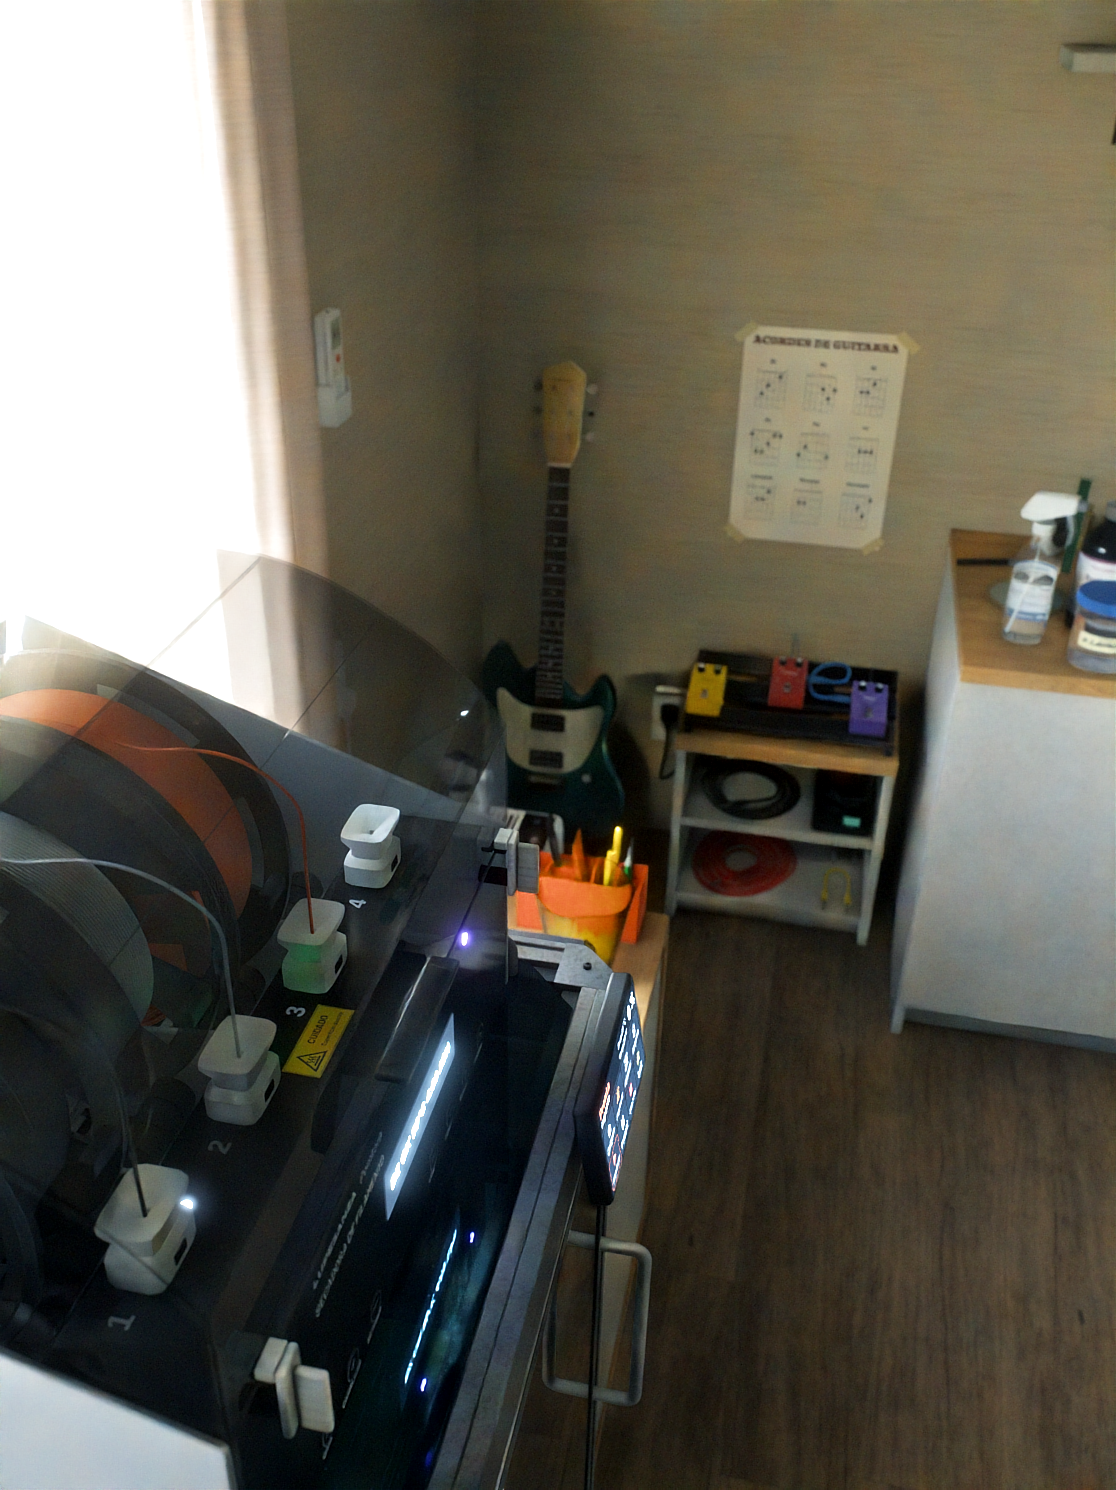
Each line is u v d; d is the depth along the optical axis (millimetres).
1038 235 2356
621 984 798
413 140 2147
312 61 1732
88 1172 511
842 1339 2016
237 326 1433
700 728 2643
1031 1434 1892
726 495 2714
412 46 2089
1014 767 2227
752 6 2275
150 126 1164
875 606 2764
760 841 2995
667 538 2787
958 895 2374
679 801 2723
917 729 2844
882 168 2356
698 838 3009
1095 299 2388
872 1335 2022
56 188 1056
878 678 2695
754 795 2827
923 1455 1863
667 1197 2237
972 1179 2280
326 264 1861
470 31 2367
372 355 2085
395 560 2323
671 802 3110
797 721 2602
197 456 1320
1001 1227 2195
